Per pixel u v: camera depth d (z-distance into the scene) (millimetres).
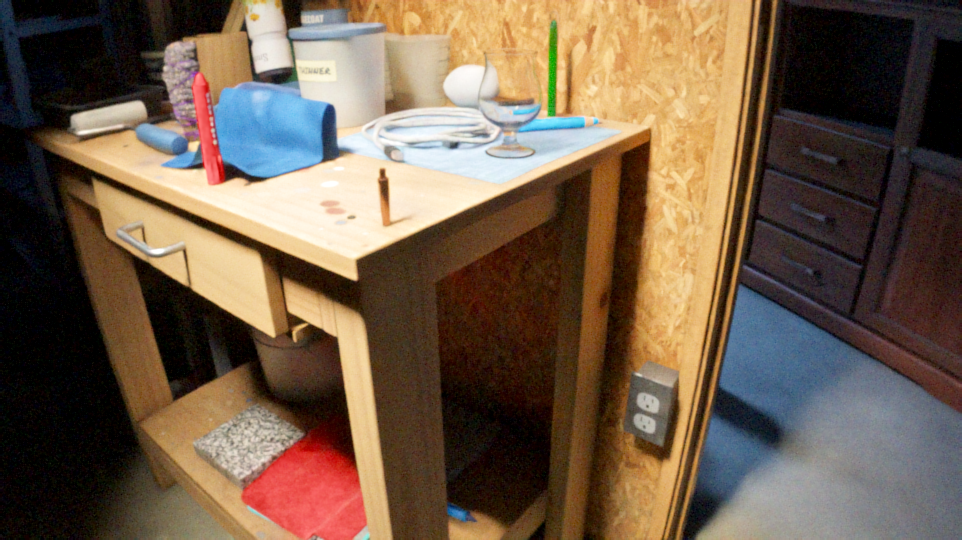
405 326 529
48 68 1702
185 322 1483
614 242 849
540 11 804
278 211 496
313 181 568
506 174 572
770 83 704
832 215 1664
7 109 1779
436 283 1133
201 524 1153
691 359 832
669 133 753
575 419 908
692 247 788
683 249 797
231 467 997
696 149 738
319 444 1089
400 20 964
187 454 1063
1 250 2390
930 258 1409
